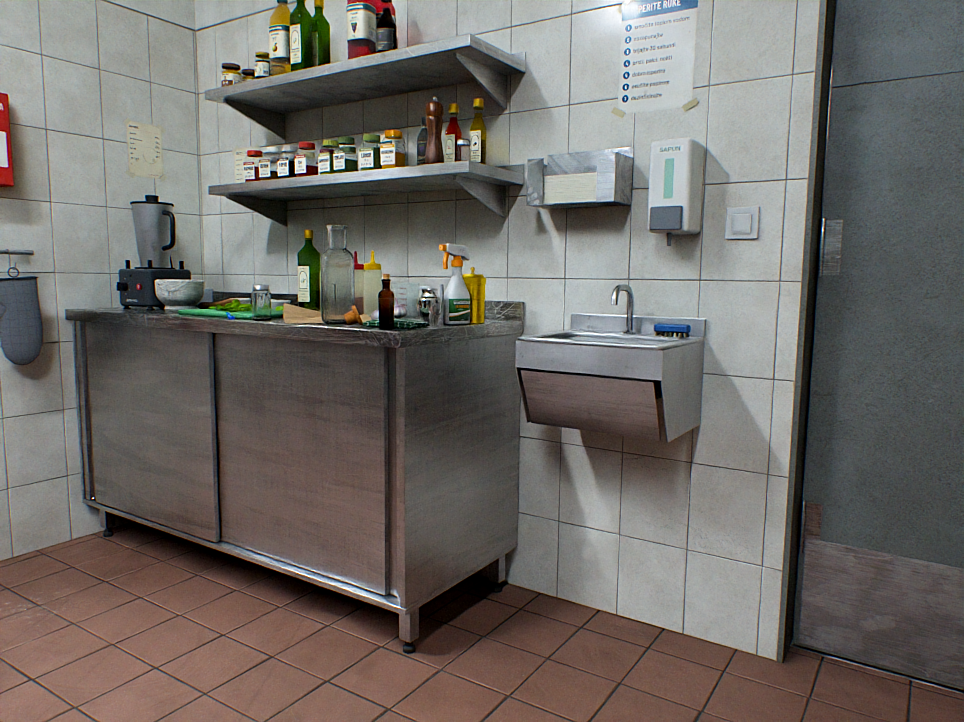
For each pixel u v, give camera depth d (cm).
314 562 203.4
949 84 164.6
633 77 194.8
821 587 190.4
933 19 165.1
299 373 199.3
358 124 251.2
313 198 262.5
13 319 238.0
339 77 219.7
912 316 173.0
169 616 209.7
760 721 163.2
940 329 170.1
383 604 186.2
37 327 244.8
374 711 165.1
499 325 209.2
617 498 209.8
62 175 255.6
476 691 173.6
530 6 210.1
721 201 185.3
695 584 199.1
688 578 200.0
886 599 182.0
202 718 161.9
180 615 210.8
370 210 252.0
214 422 221.3
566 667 184.7
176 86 290.0
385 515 186.6
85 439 263.6
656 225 181.2
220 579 235.5
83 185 262.0
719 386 190.1
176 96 290.3
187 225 298.9
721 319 188.2
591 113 202.7
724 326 187.9
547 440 221.2
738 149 181.7
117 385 247.9
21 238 245.9
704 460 194.3
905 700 171.9
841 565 187.2
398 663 185.8
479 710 166.0
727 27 180.4
